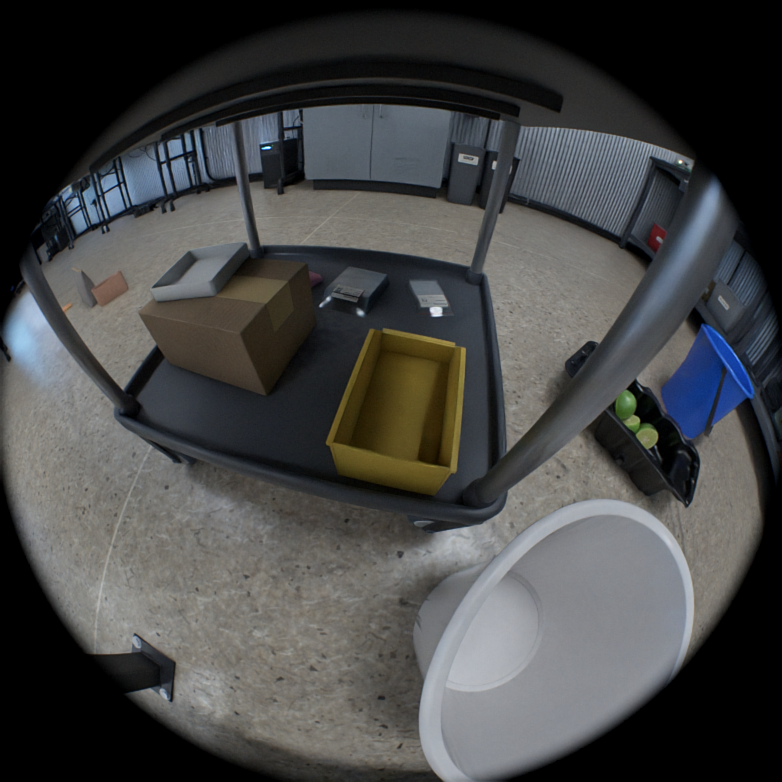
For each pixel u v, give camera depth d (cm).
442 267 54.2
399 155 118.4
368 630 31.0
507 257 98.2
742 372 37.6
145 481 39.2
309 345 39.6
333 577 35.3
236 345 26.8
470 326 44.6
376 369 37.2
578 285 93.6
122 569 28.7
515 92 7.8
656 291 6.8
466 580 22.5
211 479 41.7
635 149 91.7
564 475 46.5
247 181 40.4
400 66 7.7
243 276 31.2
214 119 16.1
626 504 17.1
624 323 8.7
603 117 6.9
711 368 40.5
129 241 116.7
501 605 33.1
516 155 136.0
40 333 64.1
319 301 46.0
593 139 103.2
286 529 38.7
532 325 72.2
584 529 20.2
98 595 23.6
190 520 37.0
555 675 20.7
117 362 55.2
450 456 23.3
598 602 22.6
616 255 138.5
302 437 31.2
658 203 116.4
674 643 9.4
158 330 29.2
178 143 132.4
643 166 99.2
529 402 56.0
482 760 8.3
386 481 27.4
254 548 36.3
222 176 170.4
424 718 9.0
